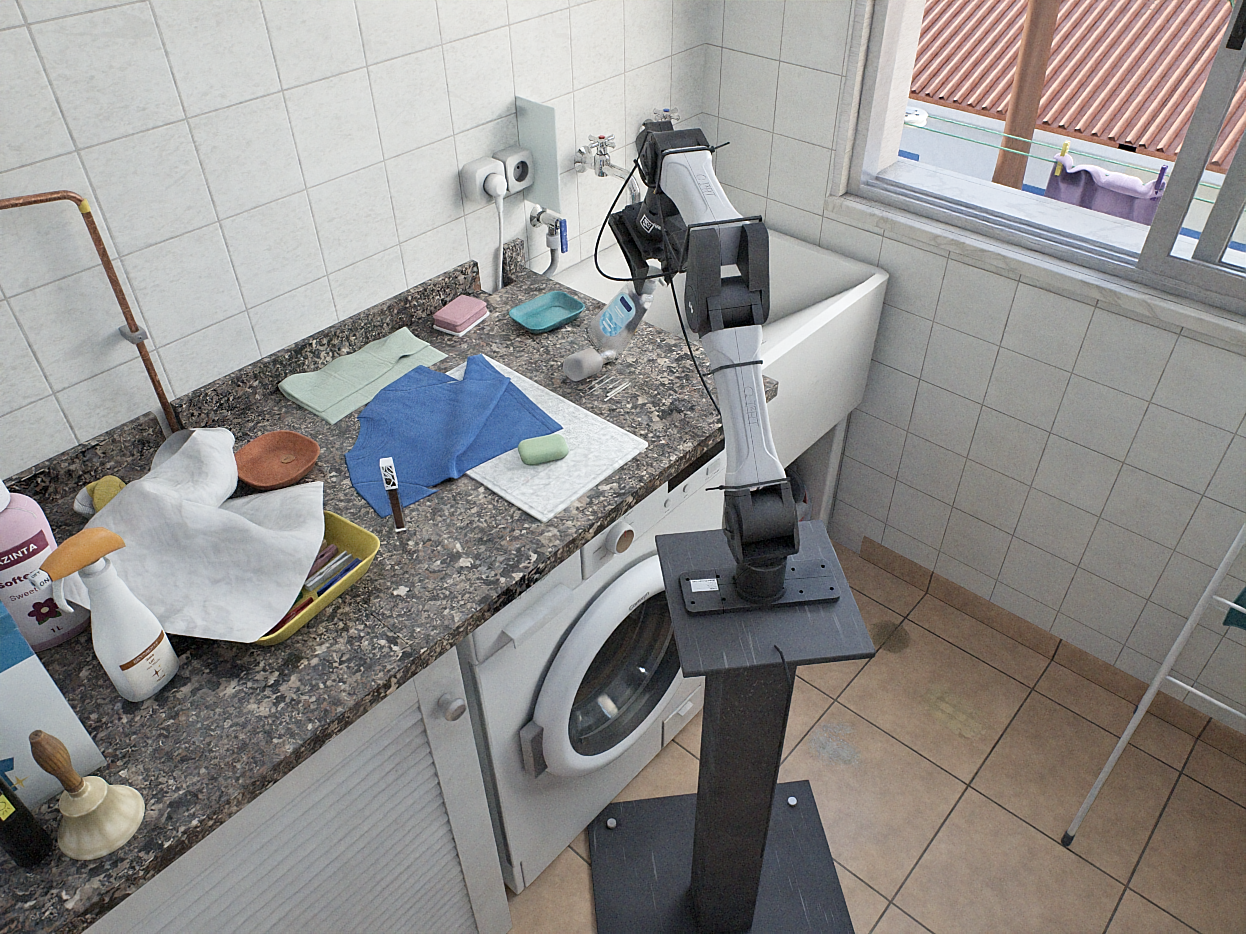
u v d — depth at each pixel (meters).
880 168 2.091
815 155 1.981
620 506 1.337
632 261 1.375
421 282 1.708
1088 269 1.738
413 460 1.404
